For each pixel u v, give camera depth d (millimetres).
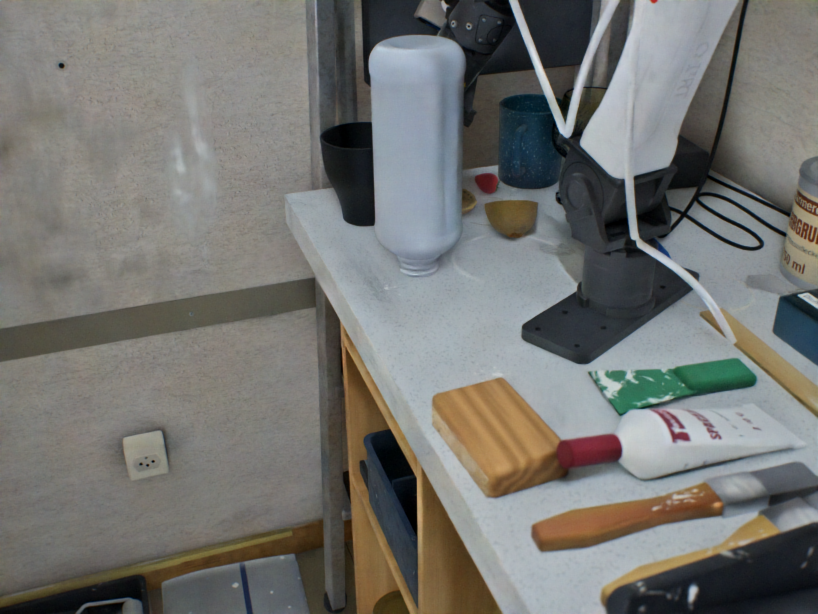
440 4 962
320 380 1270
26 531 1451
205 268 1341
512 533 570
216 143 1259
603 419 674
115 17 1141
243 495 1563
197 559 1580
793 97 993
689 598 465
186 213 1292
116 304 1321
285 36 1222
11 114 1154
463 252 928
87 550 1508
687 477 615
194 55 1194
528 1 1086
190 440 1474
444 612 1034
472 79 906
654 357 749
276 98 1258
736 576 472
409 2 1039
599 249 750
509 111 1038
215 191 1291
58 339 1315
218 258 1341
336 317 1192
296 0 1205
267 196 1321
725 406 687
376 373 775
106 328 1332
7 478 1395
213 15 1179
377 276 883
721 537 565
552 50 1128
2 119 1153
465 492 604
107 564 1535
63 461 1414
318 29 1002
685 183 1066
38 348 1312
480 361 746
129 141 1218
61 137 1187
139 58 1173
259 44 1216
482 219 1002
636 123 697
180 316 1363
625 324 774
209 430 1477
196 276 1343
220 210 1307
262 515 1598
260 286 1385
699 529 571
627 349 760
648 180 756
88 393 1373
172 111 1219
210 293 1363
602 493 602
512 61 1117
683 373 707
